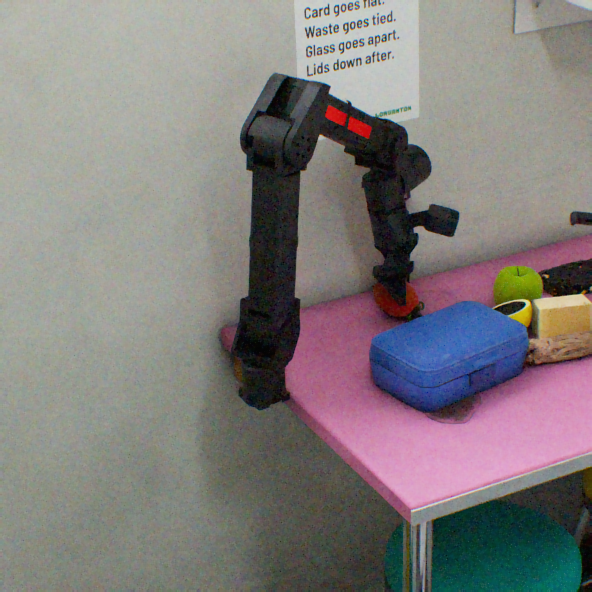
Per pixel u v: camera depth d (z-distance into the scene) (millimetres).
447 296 2449
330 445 2096
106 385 2314
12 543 2343
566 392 2165
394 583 2298
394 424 2097
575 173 2592
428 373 2090
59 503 2356
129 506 2420
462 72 2403
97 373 2299
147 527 2453
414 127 2400
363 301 2440
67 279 2214
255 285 2104
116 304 2268
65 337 2249
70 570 2414
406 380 2118
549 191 2581
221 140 2246
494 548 2326
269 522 2569
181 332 2341
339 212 2394
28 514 2337
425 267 2517
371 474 2000
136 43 2124
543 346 2221
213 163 2254
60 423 2301
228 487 2499
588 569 2986
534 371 2221
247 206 2310
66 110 2113
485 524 2385
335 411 2132
